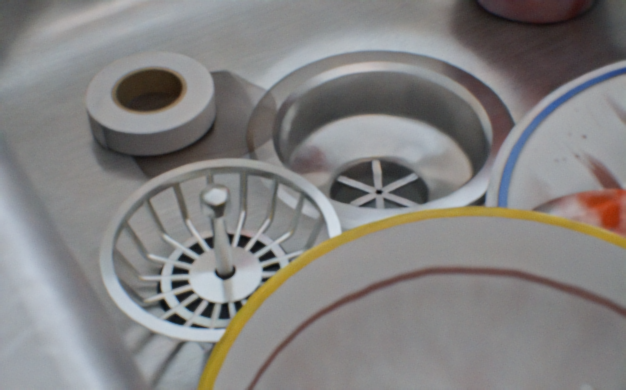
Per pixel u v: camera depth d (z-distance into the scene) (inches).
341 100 17.55
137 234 14.12
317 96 17.16
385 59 17.28
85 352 3.21
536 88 16.43
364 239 10.54
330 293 10.73
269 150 15.65
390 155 17.58
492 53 17.16
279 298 10.11
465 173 16.87
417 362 11.60
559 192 13.79
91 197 14.65
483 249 10.98
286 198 14.90
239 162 13.88
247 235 13.82
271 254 13.66
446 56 17.33
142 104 16.27
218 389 9.33
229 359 9.52
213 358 9.37
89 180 14.94
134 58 16.29
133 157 15.34
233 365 9.64
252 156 15.60
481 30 17.58
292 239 14.10
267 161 15.46
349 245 10.48
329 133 17.70
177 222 14.31
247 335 9.79
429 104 17.38
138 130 14.98
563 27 17.53
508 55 17.07
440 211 10.68
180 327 11.81
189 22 17.67
